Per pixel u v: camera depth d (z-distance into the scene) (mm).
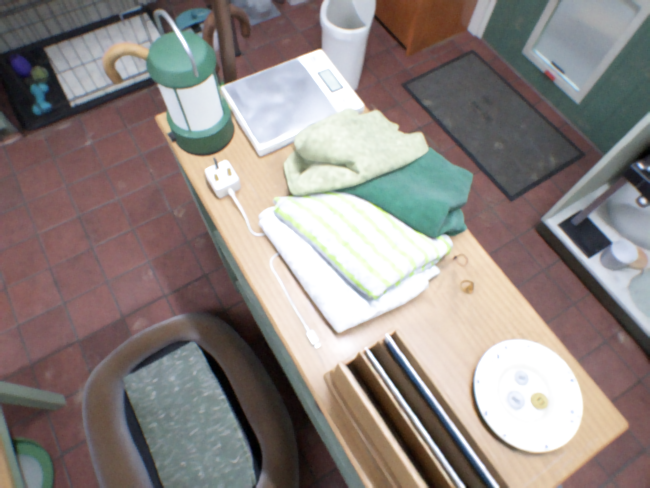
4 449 1002
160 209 1693
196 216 1685
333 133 629
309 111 753
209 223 1080
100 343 1469
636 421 1419
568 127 1934
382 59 2076
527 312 640
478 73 2048
